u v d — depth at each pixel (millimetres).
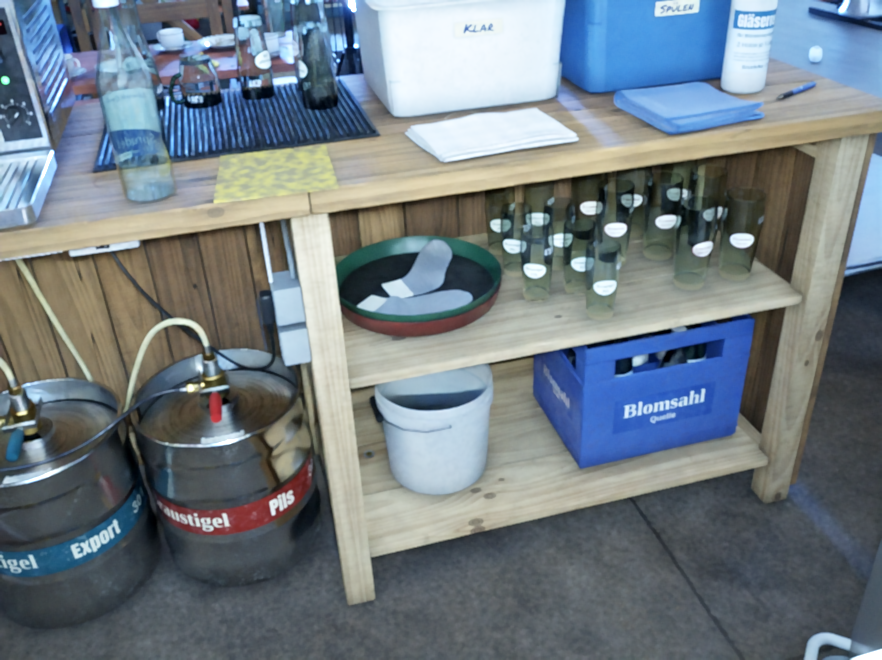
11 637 1734
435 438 1759
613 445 1894
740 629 1672
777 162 1797
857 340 2553
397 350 1580
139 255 1859
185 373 1908
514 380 2225
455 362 1544
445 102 1540
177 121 1550
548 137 1364
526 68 1546
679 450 1951
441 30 1465
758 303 1673
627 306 1684
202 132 1505
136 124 1246
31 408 1663
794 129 1425
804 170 1716
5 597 1724
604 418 1845
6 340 1874
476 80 1533
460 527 1769
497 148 1343
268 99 1653
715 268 1807
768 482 1936
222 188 1263
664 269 1814
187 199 1241
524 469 1918
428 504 1833
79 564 1686
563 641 1666
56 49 1557
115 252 1841
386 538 1751
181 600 1798
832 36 2935
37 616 1727
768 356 1954
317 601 1779
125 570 1776
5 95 1327
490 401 1806
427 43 1471
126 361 1977
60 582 1684
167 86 3971
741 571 1799
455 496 1851
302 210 1262
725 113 1426
